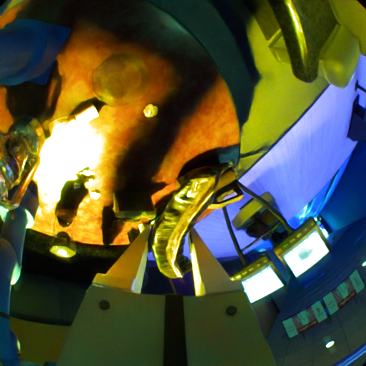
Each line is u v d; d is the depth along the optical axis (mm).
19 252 220
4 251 137
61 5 74
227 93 363
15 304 425
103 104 282
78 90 236
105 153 367
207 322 58
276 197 2511
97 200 463
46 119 240
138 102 311
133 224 621
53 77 189
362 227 4225
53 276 945
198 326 55
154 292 1954
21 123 189
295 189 2727
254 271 809
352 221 6821
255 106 1032
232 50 675
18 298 488
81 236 558
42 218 412
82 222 505
